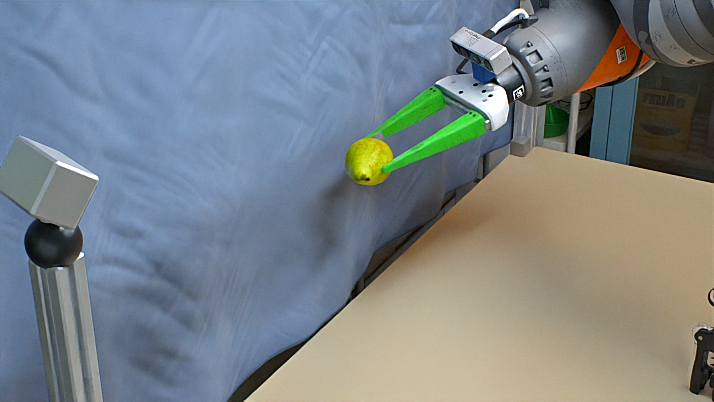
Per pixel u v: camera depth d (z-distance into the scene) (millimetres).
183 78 1089
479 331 1443
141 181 1088
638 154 2655
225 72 1154
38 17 908
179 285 1161
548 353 1398
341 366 1373
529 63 1339
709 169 2579
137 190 1088
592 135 2655
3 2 881
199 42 1097
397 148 1603
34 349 1010
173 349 1183
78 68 963
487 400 1311
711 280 1557
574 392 1325
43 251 526
